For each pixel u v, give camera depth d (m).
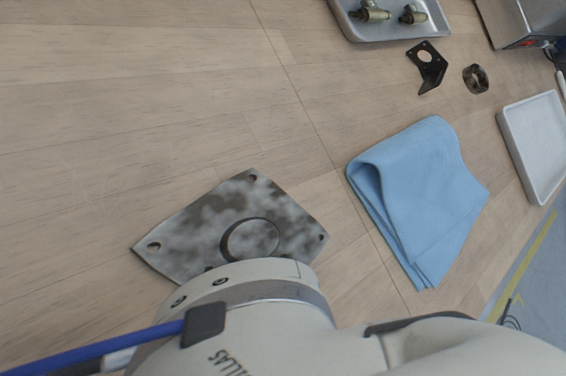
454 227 0.441
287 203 0.285
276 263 0.193
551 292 2.377
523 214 0.641
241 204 0.257
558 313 2.379
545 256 2.450
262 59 0.306
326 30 0.375
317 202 0.313
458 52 0.603
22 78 0.190
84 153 0.202
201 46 0.269
